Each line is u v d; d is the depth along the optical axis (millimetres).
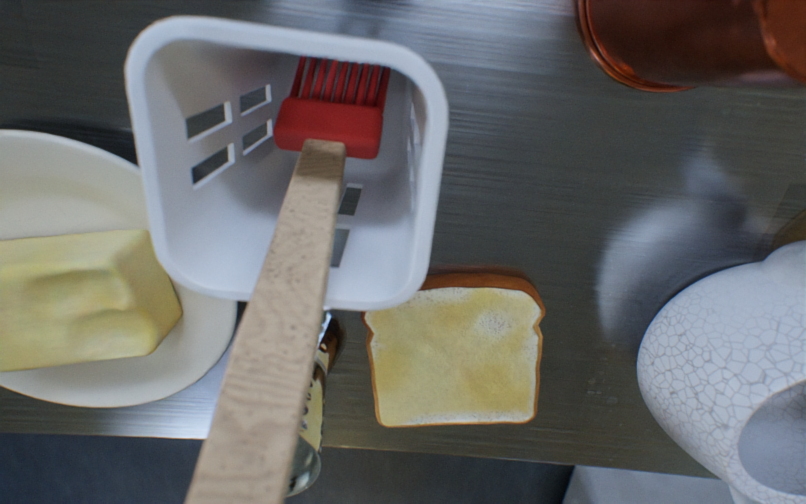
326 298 154
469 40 222
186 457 1632
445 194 256
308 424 219
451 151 246
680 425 249
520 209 260
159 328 252
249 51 181
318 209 163
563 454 345
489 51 225
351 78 205
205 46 142
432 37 222
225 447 118
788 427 294
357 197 257
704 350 235
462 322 279
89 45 224
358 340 299
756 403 214
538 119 239
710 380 230
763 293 232
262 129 240
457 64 227
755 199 259
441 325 280
